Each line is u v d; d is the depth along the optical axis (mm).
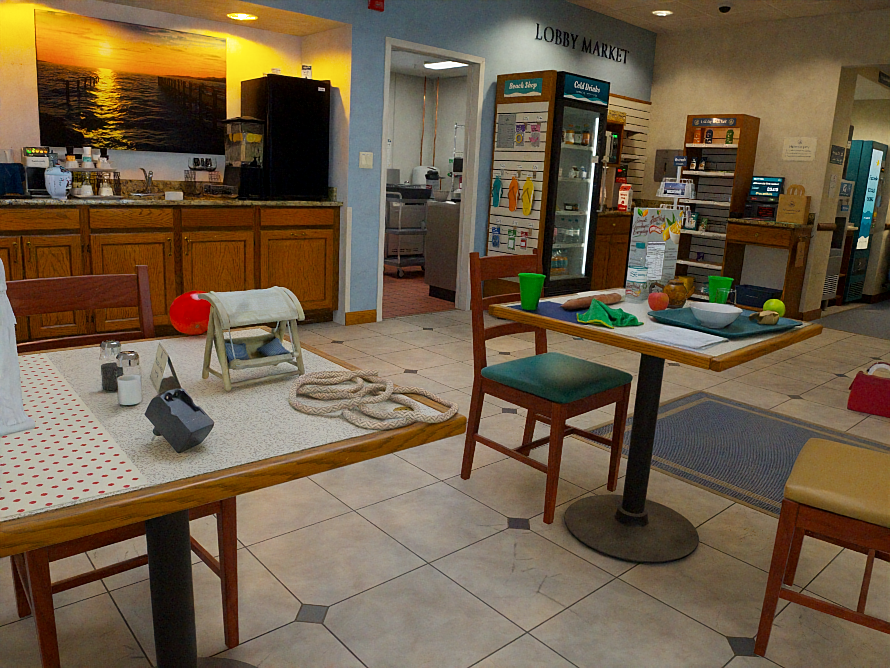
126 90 4260
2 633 1558
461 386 3701
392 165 9340
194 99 4563
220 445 933
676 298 2175
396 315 5451
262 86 4482
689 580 1963
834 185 6001
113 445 907
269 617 1700
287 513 2231
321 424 1033
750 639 1703
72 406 1040
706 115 6207
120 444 914
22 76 3885
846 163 6509
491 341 4758
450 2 5032
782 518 1551
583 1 5834
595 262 5915
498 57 5471
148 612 1684
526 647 1644
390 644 1629
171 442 897
